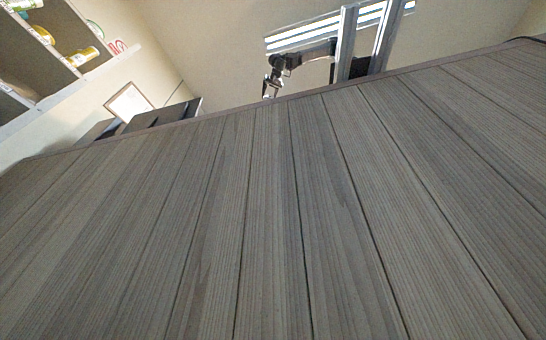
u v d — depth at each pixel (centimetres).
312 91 60.1
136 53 169.8
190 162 52.6
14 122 68.3
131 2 173.5
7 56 84.0
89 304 33.0
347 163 38.2
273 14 182.7
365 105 48.7
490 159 31.1
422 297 22.5
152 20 186.6
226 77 233.6
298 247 30.0
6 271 43.7
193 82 238.9
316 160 40.9
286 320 24.4
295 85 242.2
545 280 20.8
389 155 36.8
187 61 218.2
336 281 25.7
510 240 23.7
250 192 39.9
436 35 197.1
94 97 128.0
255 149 48.8
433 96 44.2
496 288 21.4
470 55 50.7
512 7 178.5
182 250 35.1
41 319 33.5
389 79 53.4
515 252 22.9
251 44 203.9
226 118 64.0
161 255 35.6
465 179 30.0
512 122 34.4
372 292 24.0
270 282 27.8
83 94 121.6
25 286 39.3
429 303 22.0
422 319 21.3
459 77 46.2
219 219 37.5
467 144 34.2
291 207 35.0
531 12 176.4
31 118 72.9
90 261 39.1
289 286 26.8
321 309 24.2
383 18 48.3
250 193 39.7
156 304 30.0
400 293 23.2
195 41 201.5
